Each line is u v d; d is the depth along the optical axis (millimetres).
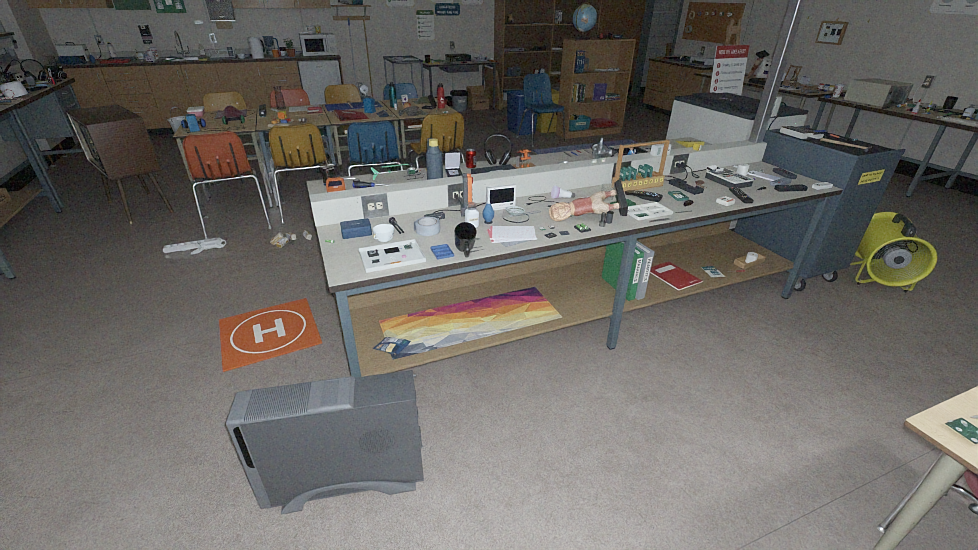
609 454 1999
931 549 1669
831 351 2596
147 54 5962
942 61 4719
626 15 8240
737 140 3263
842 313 2909
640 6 8234
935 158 4918
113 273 3227
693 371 2446
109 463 1936
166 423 2117
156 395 2262
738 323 2809
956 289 3163
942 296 3087
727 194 2546
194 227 3863
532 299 2577
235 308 2887
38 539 1666
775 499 1829
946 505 1814
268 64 6322
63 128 4586
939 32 4698
